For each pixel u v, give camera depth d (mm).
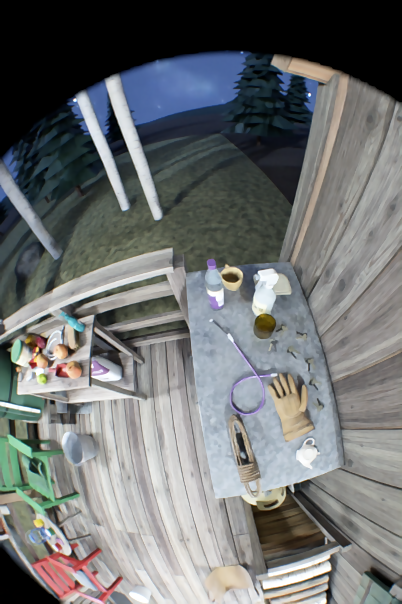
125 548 1014
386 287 359
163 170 3128
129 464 1348
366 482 459
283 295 841
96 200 2844
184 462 1380
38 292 1984
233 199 2454
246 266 891
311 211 576
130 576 837
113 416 1475
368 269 406
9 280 2247
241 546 1113
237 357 752
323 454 634
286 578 443
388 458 375
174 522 1189
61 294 741
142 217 2351
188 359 1642
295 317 807
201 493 1296
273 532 730
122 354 1402
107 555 926
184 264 818
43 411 1124
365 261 408
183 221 2255
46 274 2101
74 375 717
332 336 679
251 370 737
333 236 514
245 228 2188
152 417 1488
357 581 243
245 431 636
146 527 1146
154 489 1289
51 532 541
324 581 398
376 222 310
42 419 1100
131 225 2295
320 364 745
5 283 2242
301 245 753
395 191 201
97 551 878
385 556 207
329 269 597
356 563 330
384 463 389
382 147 143
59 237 2453
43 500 920
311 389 714
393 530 245
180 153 3736
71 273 2041
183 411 1510
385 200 245
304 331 788
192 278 868
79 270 2045
